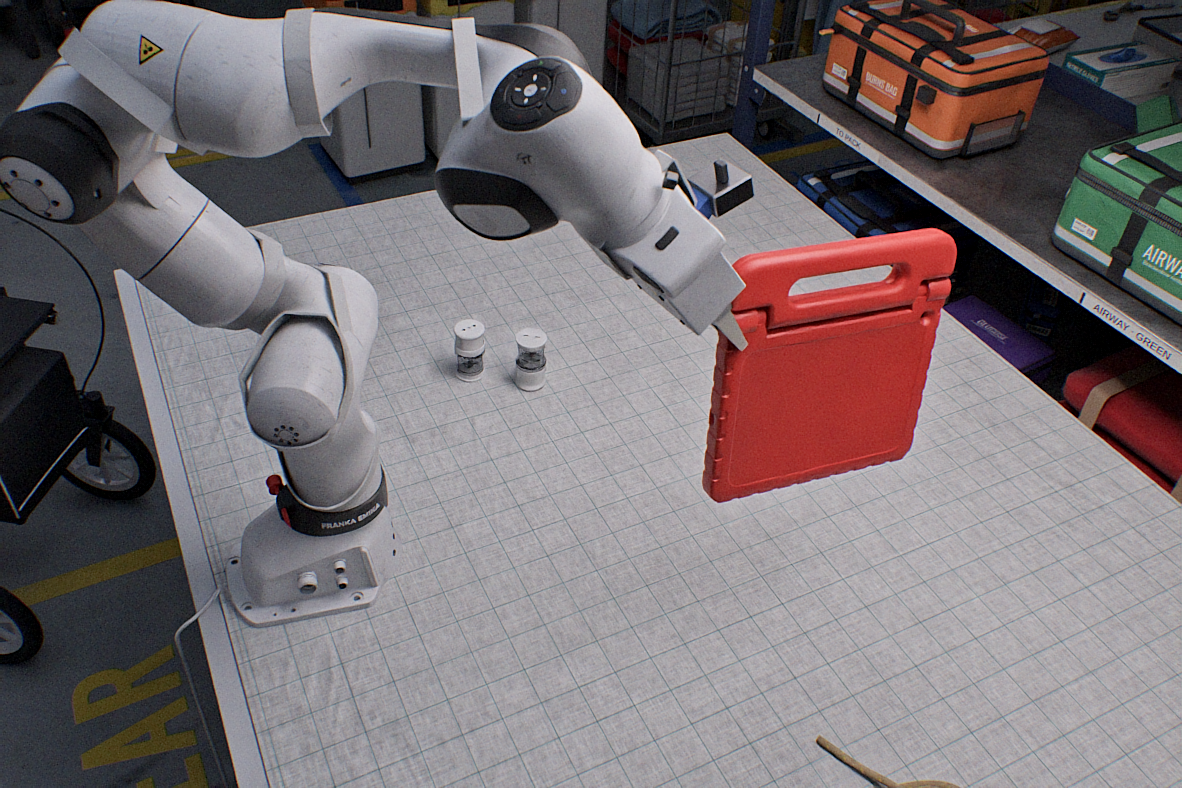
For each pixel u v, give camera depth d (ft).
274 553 4.087
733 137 8.222
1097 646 4.260
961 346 5.800
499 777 3.692
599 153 2.461
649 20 12.901
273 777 3.651
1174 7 9.498
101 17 2.724
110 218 3.221
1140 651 4.252
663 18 12.876
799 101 7.370
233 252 3.399
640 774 3.727
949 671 4.131
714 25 12.921
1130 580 4.542
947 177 6.546
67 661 7.029
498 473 4.858
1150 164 5.407
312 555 4.080
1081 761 3.853
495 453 4.960
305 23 2.761
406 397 5.240
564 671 4.044
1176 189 5.254
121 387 9.194
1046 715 3.997
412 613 4.220
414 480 4.796
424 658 4.058
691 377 5.473
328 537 4.073
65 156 2.803
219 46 2.677
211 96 2.673
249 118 2.710
